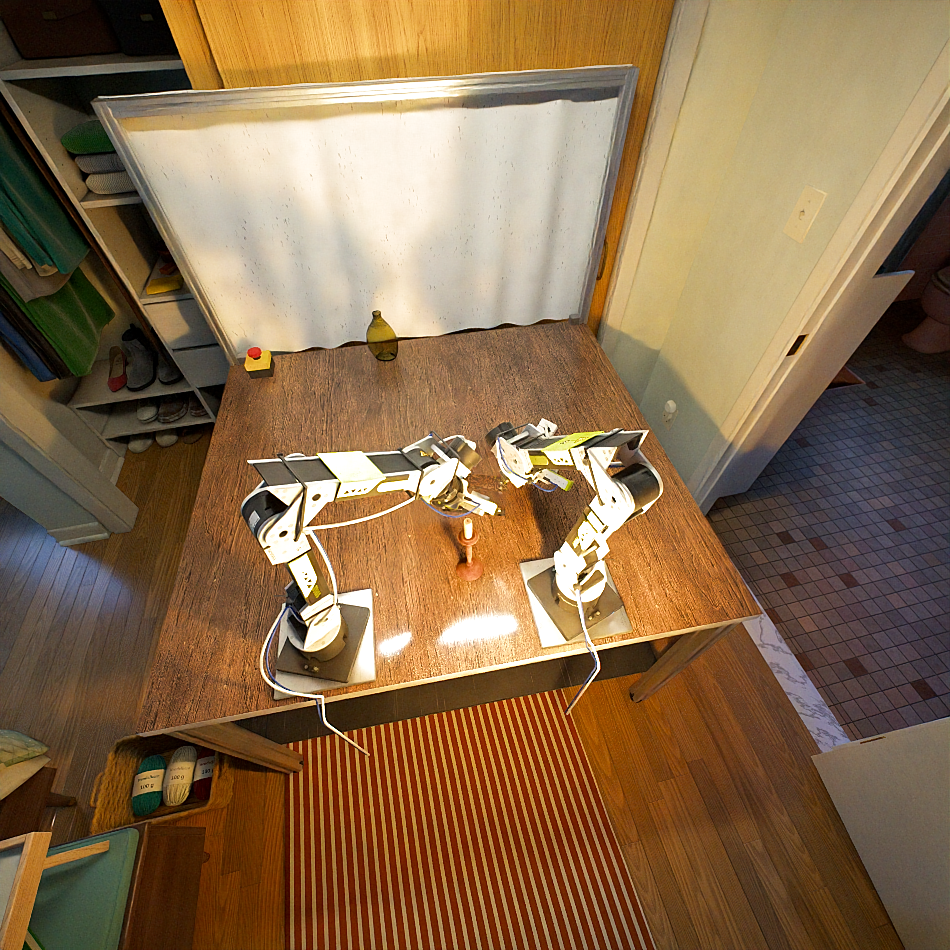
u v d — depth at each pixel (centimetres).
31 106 127.1
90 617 175.7
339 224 124.0
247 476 116.0
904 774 111.0
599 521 65.6
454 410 130.3
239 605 93.9
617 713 151.2
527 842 130.0
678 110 121.2
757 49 116.1
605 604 90.0
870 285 127.1
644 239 149.3
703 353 163.3
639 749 144.6
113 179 140.2
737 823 132.4
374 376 140.8
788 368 133.6
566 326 156.2
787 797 136.1
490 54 106.7
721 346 153.8
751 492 208.1
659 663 128.3
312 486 55.6
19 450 156.5
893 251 214.6
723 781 138.9
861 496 205.7
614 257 153.8
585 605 85.6
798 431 232.0
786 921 119.3
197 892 115.5
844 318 134.9
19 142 139.0
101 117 95.1
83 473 177.3
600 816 133.5
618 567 97.9
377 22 98.5
